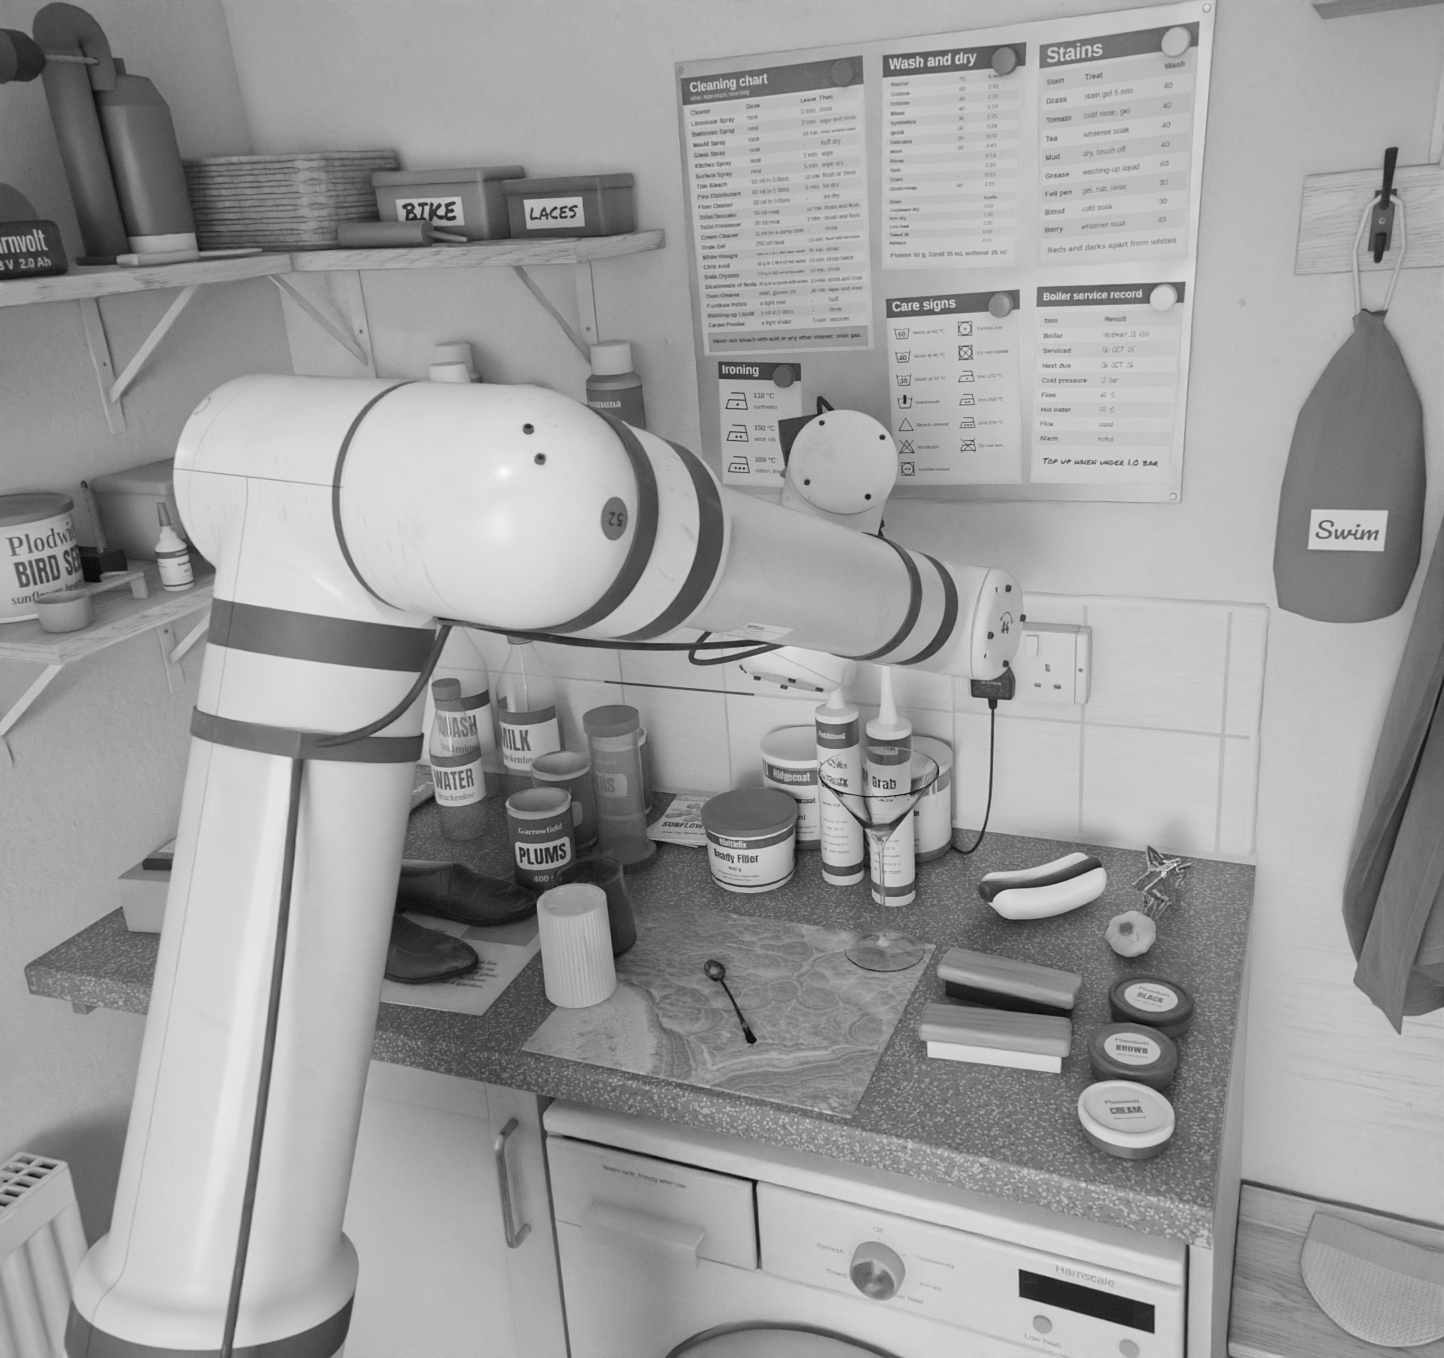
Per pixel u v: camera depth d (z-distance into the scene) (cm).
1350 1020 166.3
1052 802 170.4
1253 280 143.3
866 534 108.4
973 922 154.3
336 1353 86.4
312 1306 83.4
